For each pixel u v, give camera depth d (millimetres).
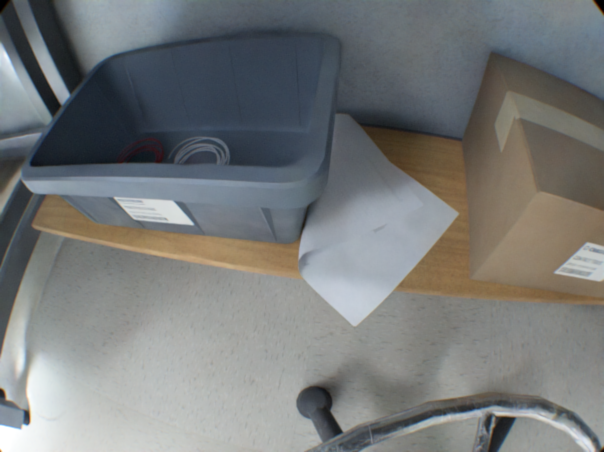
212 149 500
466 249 398
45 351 500
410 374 470
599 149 249
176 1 408
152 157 510
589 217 222
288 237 395
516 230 274
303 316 532
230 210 347
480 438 192
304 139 503
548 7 281
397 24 403
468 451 388
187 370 492
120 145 508
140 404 459
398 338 502
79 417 435
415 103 522
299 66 425
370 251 406
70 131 388
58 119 359
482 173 377
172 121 527
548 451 350
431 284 379
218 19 439
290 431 437
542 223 253
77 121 398
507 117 296
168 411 455
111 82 455
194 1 409
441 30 391
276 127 515
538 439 369
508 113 293
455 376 459
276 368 491
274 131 516
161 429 437
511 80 304
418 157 479
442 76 461
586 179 227
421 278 383
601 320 456
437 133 566
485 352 472
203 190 278
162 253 424
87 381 475
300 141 501
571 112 279
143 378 483
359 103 549
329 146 284
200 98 485
